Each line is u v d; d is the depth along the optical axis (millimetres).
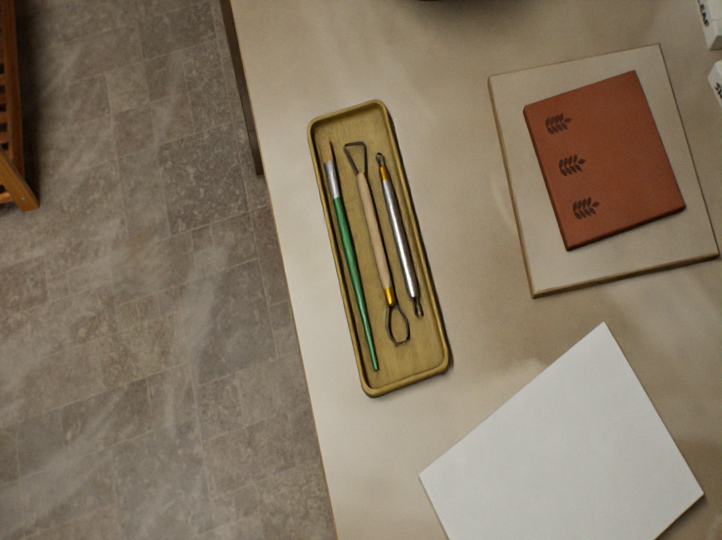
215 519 1445
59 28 1762
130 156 1668
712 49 813
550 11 826
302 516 1449
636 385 689
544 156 748
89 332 1549
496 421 677
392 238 741
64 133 1682
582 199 735
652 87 786
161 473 1468
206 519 1445
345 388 700
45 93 1711
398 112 786
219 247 1608
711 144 781
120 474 1467
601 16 825
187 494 1458
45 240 1606
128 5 1783
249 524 1443
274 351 1543
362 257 734
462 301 727
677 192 739
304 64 802
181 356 1537
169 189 1646
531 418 678
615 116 763
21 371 1523
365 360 704
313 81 796
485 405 698
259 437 1492
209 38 1760
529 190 749
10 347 1537
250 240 1614
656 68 793
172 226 1620
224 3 1233
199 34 1763
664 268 733
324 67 801
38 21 1766
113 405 1506
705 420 697
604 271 725
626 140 755
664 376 708
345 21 818
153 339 1547
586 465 667
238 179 1655
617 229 727
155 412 1503
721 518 671
